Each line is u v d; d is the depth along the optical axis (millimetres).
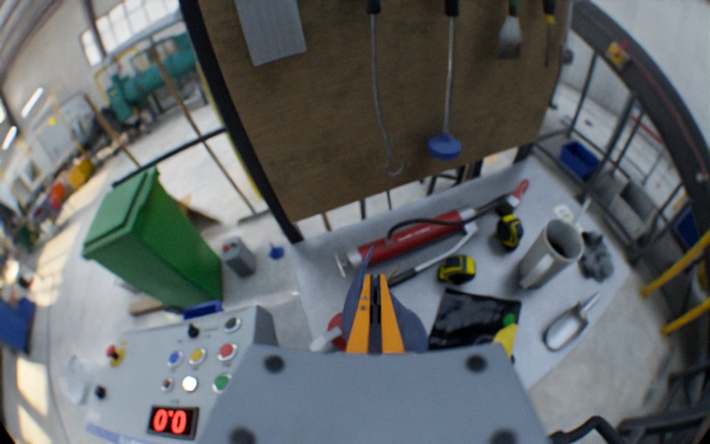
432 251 582
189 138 3270
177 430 170
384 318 108
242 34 254
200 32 243
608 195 1518
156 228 908
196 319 422
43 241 2182
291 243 652
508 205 625
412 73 386
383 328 101
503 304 428
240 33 251
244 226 1823
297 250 631
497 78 444
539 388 767
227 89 325
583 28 905
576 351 824
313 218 1800
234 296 1405
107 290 1424
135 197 813
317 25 282
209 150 1234
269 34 244
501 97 489
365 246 556
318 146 434
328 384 51
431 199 699
